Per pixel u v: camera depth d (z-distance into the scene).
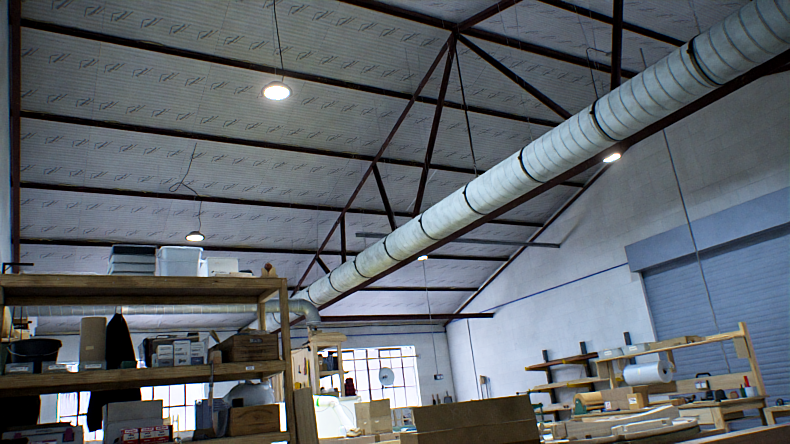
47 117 7.212
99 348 3.991
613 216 11.053
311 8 6.941
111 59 6.815
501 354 13.534
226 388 12.339
